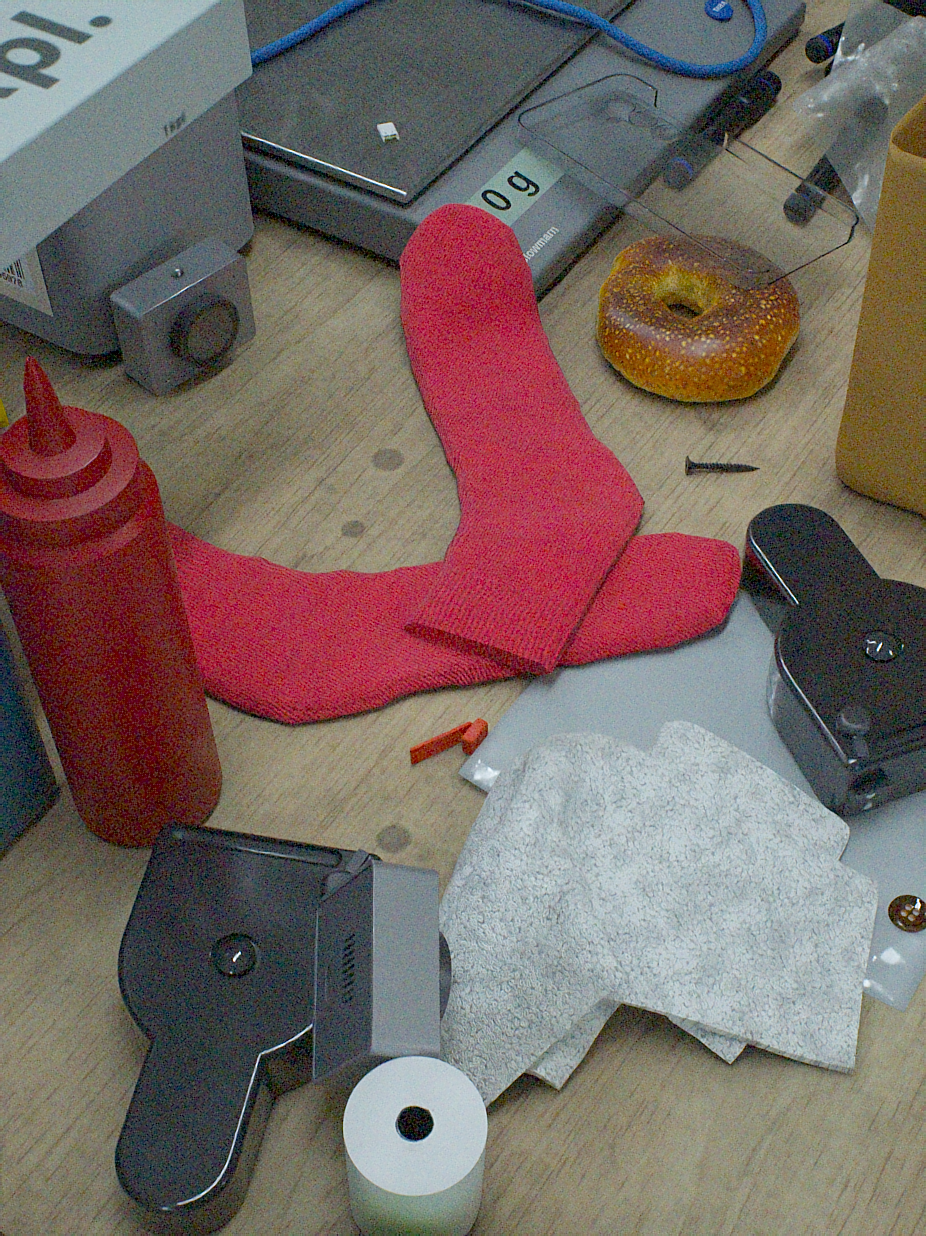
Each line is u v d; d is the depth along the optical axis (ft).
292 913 1.929
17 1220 1.812
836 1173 1.820
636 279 2.670
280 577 2.355
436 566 2.358
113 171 1.869
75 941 2.029
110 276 2.572
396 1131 1.659
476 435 2.524
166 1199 1.744
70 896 2.069
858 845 2.081
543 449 2.501
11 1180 1.841
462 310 2.661
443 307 2.659
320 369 2.669
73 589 1.757
